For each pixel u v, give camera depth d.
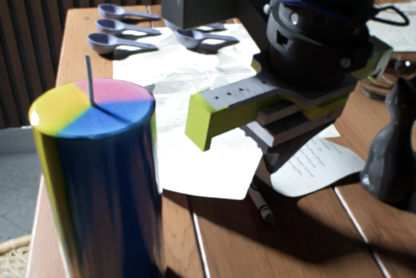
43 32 1.568
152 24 0.799
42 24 1.554
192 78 0.642
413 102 0.397
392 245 0.403
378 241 0.407
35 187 1.640
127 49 0.715
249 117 0.332
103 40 0.713
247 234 0.412
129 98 0.289
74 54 0.700
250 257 0.391
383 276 0.377
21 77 1.637
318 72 0.324
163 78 0.641
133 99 0.288
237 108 0.316
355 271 0.380
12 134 1.749
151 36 0.755
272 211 0.435
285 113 0.339
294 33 0.312
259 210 0.430
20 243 0.809
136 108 0.280
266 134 0.352
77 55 0.697
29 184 1.653
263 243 0.404
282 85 0.334
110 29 0.723
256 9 0.358
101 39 0.712
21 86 1.654
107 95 0.292
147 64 0.675
